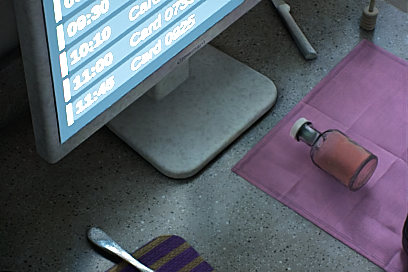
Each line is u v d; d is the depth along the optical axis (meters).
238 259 1.171
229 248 1.180
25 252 1.172
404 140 1.283
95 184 1.233
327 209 1.216
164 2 1.125
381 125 1.298
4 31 1.221
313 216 1.209
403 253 1.180
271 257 1.174
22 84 1.265
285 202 1.220
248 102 1.300
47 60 1.018
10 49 1.247
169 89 1.298
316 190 1.233
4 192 1.223
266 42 1.387
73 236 1.186
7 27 1.221
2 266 1.160
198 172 1.247
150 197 1.223
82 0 1.008
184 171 1.231
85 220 1.200
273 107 1.315
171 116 1.283
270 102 1.303
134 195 1.224
